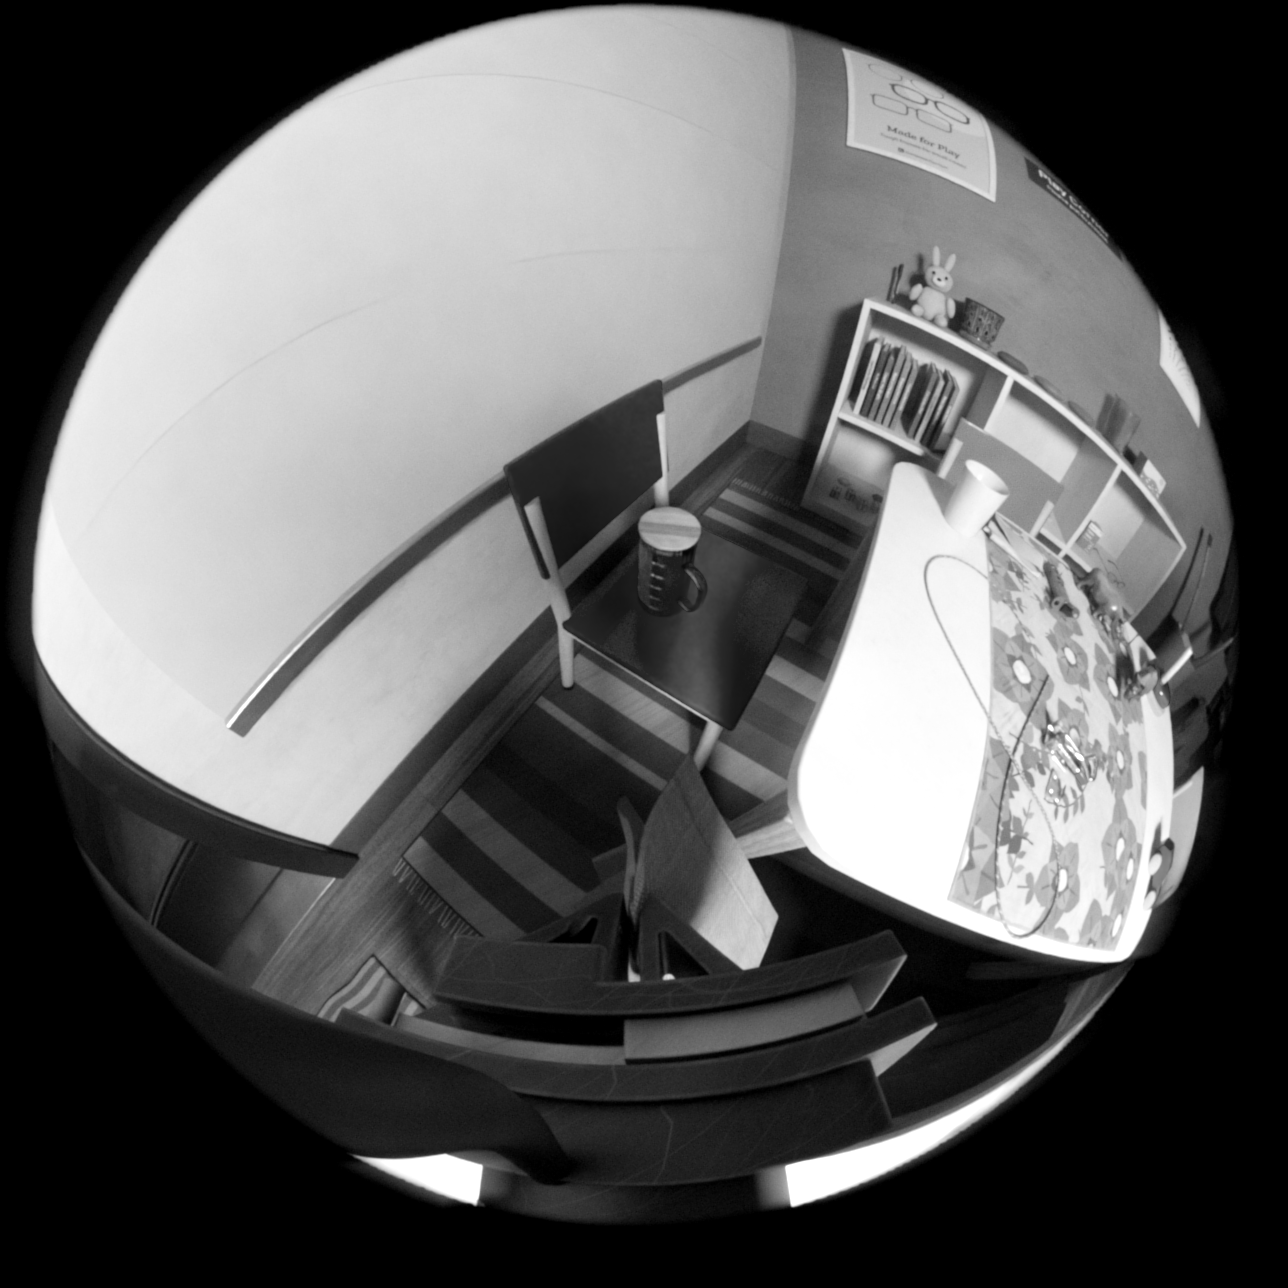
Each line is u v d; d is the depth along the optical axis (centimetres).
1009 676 29.6
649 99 23.0
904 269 70.6
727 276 68.1
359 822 57.0
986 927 16.4
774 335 112.0
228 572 23.4
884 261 72.5
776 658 89.0
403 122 10.5
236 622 25.7
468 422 40.9
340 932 48.3
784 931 54.6
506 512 60.0
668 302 58.3
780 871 61.5
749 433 145.7
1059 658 30.8
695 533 50.2
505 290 34.0
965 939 46.7
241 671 27.6
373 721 53.2
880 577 36.9
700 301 65.9
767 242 72.4
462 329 33.0
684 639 58.3
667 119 28.0
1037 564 37.4
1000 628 33.3
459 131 15.3
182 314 8.4
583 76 15.2
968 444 65.7
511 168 22.8
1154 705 23.7
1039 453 76.8
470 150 18.1
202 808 25.7
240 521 22.9
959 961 43.8
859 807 23.7
